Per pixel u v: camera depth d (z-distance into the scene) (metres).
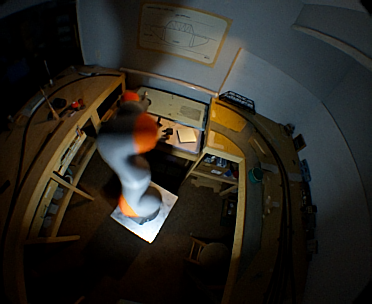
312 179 0.954
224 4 0.640
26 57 1.511
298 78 0.928
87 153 1.240
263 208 0.814
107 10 0.745
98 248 1.175
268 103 1.279
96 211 1.411
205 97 1.452
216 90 1.344
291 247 0.664
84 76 1.155
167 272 1.210
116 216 0.904
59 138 0.747
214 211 1.757
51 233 0.733
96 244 1.195
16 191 0.456
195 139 1.187
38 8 0.847
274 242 0.683
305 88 0.967
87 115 0.960
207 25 0.819
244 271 0.559
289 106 1.209
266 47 0.830
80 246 1.113
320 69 0.744
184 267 1.280
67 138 0.791
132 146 0.409
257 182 0.887
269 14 0.591
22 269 0.250
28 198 0.480
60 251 0.975
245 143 1.098
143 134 0.408
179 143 1.152
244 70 1.075
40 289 0.516
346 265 0.260
